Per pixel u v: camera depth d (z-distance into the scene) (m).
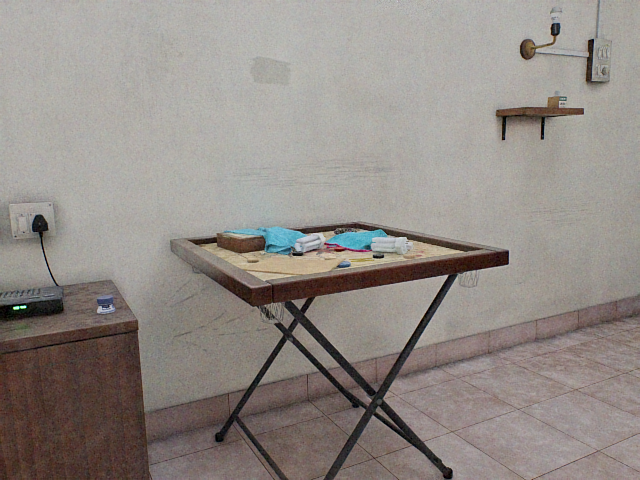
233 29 1.686
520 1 2.230
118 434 1.222
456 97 2.140
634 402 1.917
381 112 1.985
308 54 1.817
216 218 1.744
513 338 2.476
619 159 2.678
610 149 2.634
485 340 2.392
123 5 1.530
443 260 1.256
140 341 1.683
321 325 1.988
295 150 1.843
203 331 1.776
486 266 1.324
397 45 1.978
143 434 1.250
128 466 1.243
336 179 1.934
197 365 1.782
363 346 2.092
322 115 1.873
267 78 1.760
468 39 2.129
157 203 1.650
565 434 1.715
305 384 1.979
